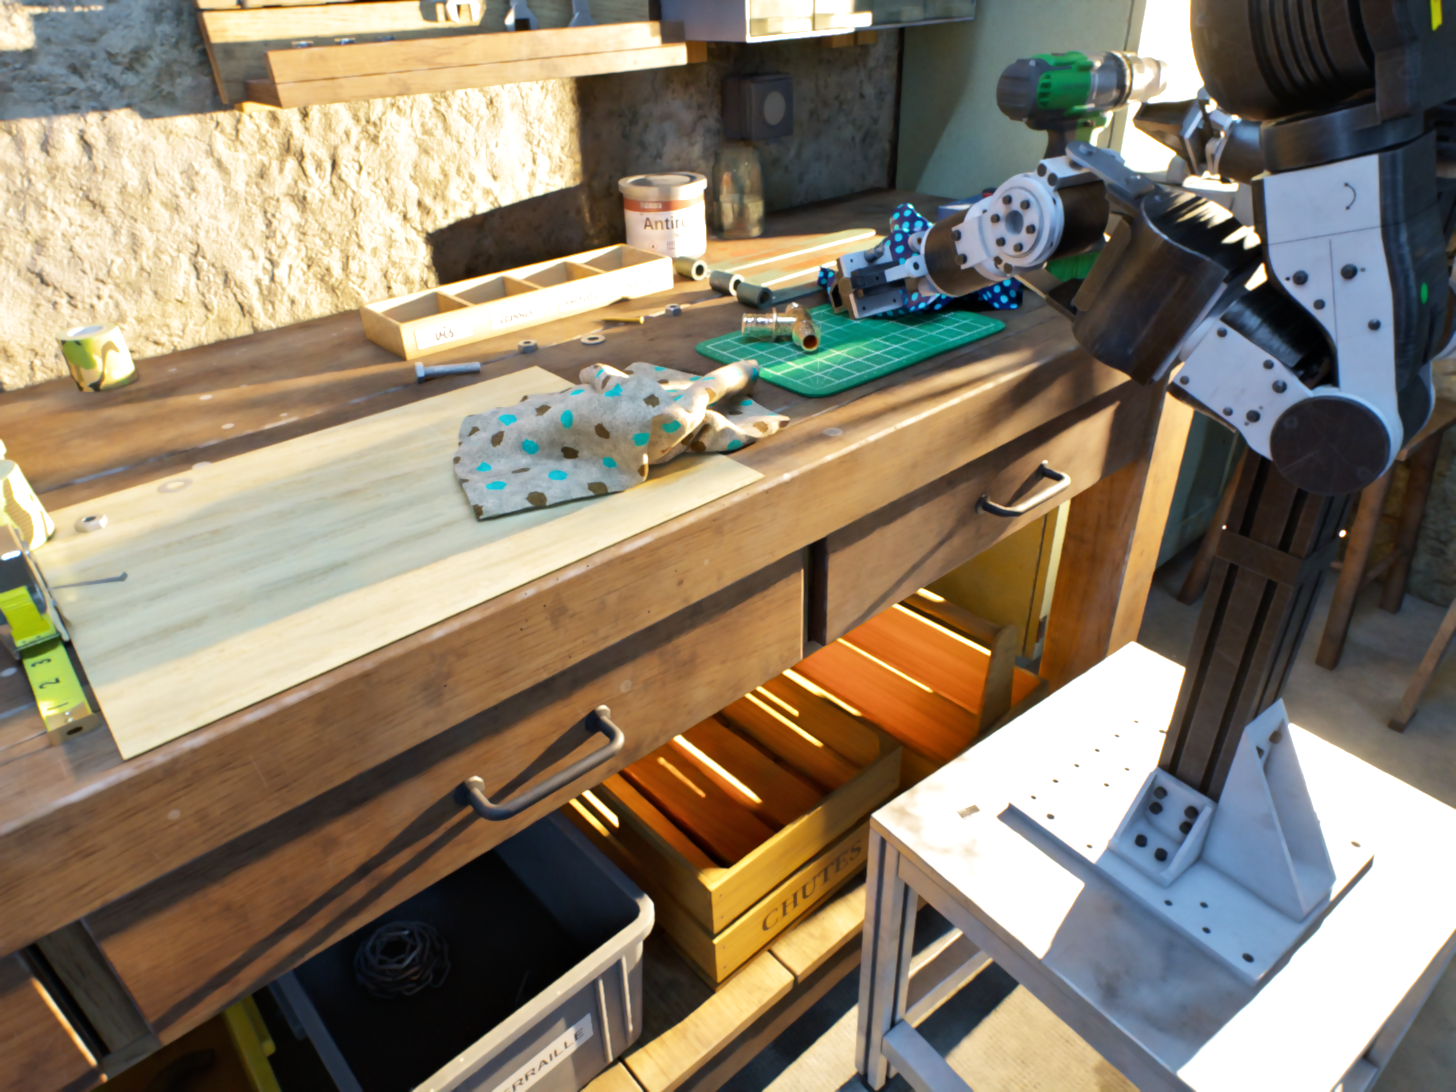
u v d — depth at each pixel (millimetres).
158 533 627
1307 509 669
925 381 811
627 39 1010
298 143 971
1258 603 725
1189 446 1854
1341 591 1749
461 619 534
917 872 898
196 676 494
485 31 996
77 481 708
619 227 1266
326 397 832
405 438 744
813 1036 1225
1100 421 992
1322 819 890
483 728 589
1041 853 881
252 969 544
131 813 447
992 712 1198
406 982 1029
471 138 1083
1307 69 441
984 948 851
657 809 1250
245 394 845
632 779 1275
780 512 681
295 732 488
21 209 844
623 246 1118
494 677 563
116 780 437
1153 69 952
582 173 1199
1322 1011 740
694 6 1095
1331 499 672
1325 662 1807
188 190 922
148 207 905
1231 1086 694
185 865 490
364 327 959
